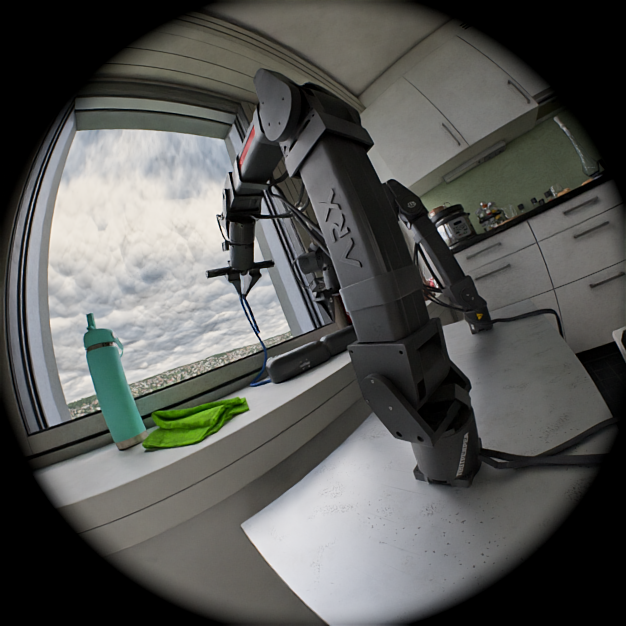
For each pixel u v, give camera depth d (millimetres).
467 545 64
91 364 262
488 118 769
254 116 192
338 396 367
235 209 361
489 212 1084
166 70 601
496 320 399
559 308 651
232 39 582
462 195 1312
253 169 264
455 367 161
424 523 98
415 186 1358
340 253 158
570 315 608
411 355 128
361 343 173
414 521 103
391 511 122
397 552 83
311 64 942
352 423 392
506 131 781
